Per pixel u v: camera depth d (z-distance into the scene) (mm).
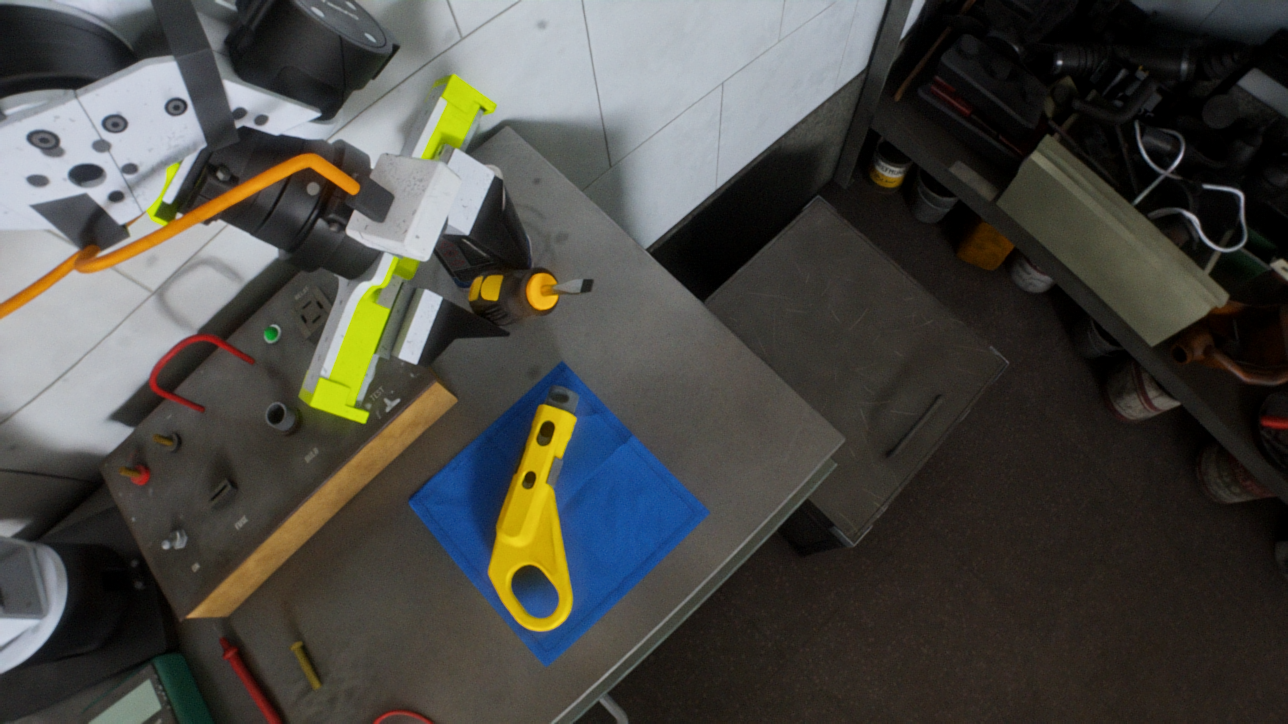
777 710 1237
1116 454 1397
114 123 184
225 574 429
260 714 448
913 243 1590
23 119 167
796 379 1010
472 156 622
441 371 548
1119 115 1196
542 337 556
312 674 454
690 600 507
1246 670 1214
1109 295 1175
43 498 486
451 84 332
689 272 1370
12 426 422
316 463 458
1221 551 1305
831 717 1228
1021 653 1255
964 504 1372
